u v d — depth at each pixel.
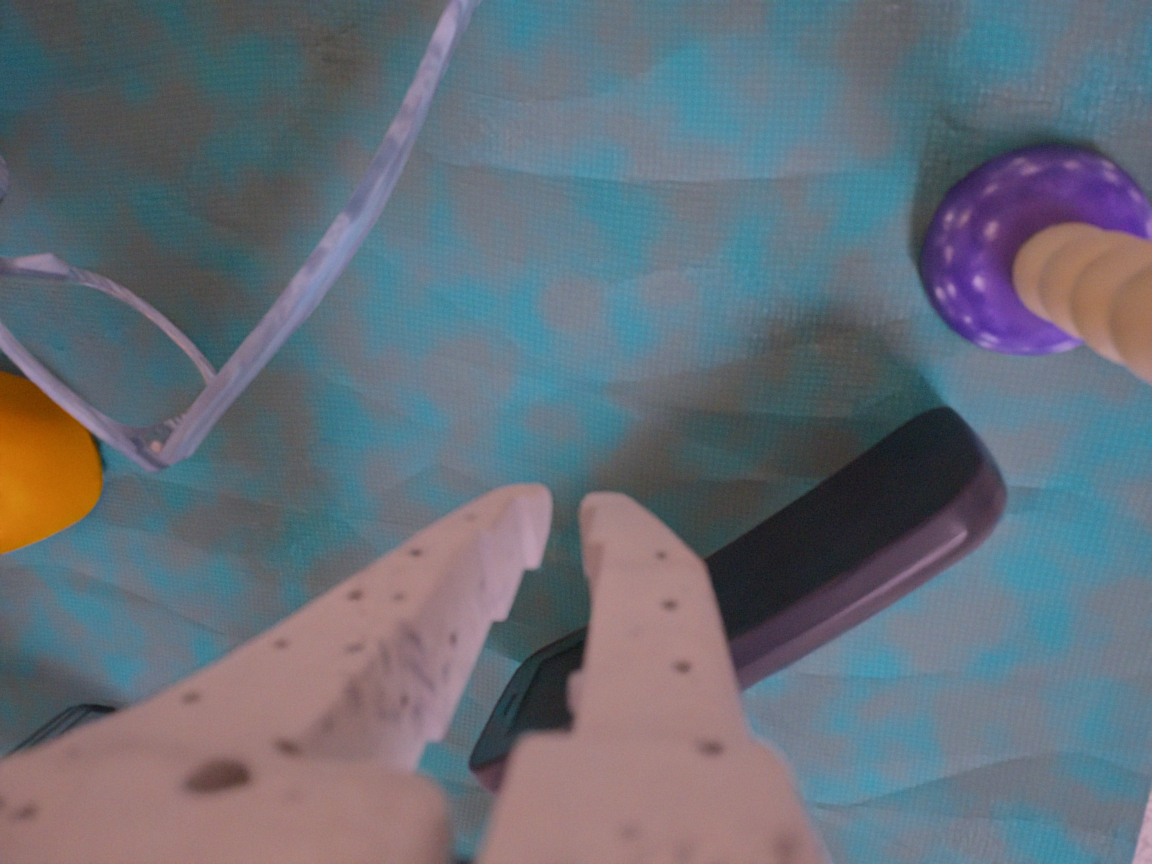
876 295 0.180
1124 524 0.181
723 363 0.193
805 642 0.156
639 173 0.184
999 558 0.191
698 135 0.178
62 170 0.219
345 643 0.083
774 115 0.173
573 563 0.220
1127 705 0.194
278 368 0.222
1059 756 0.203
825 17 0.165
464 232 0.198
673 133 0.179
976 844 0.217
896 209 0.173
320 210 0.205
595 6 0.175
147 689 0.275
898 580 0.147
